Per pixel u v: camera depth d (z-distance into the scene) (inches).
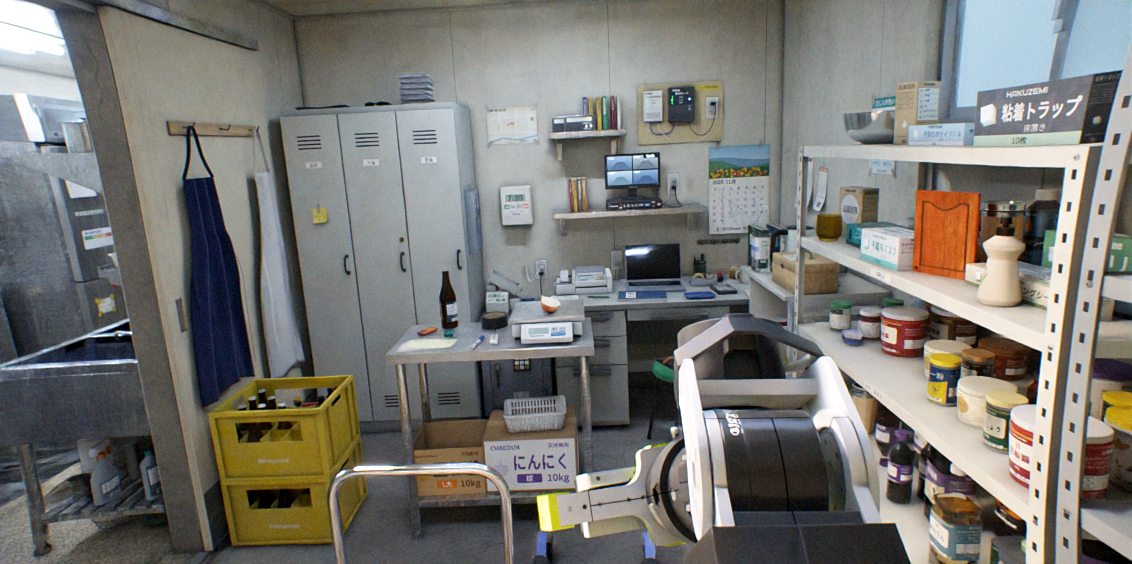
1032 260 56.57
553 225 148.09
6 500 119.92
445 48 140.22
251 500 101.37
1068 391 39.25
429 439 108.24
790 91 136.26
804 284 95.46
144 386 92.46
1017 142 45.19
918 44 85.38
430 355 91.73
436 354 91.68
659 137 143.15
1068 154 38.41
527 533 99.07
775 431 10.13
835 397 11.01
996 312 46.24
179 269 92.55
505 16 138.68
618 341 128.34
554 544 96.00
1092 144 39.31
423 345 94.75
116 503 101.50
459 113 129.13
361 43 140.22
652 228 147.94
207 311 95.42
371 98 142.65
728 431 10.21
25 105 159.08
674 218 147.39
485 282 151.17
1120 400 49.51
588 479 16.14
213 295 98.79
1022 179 66.87
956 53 81.91
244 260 111.13
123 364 94.30
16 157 88.74
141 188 86.02
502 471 97.99
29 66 198.93
